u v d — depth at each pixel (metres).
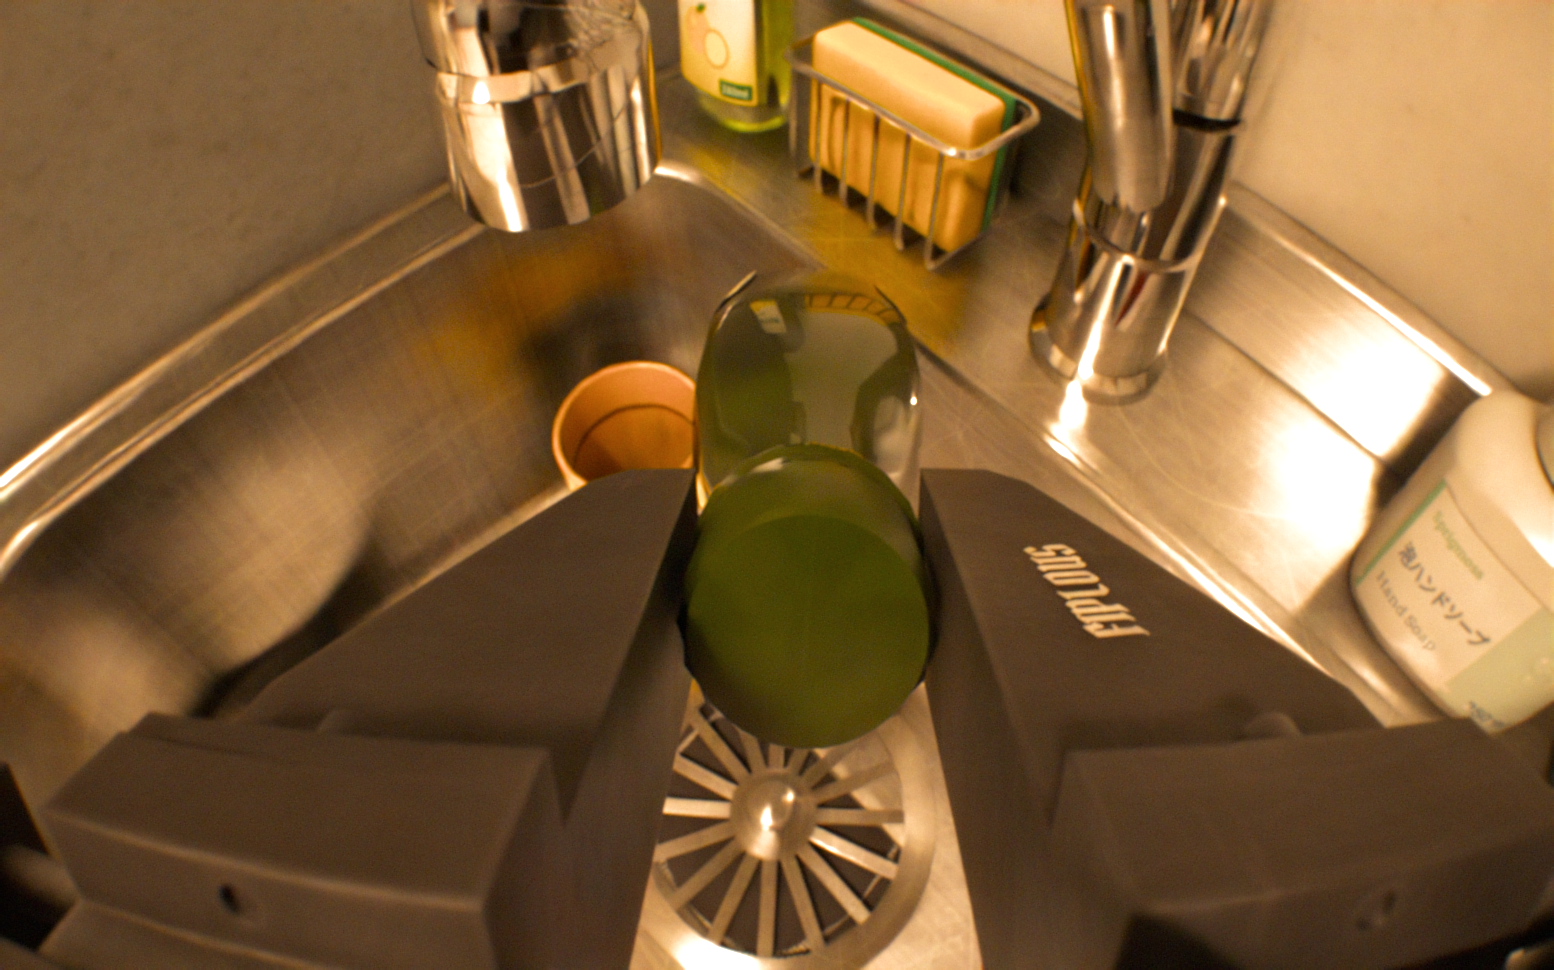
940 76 0.300
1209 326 0.314
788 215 0.351
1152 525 0.259
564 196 0.081
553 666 0.069
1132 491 0.267
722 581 0.089
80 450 0.276
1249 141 0.271
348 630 0.417
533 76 0.071
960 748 0.083
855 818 0.374
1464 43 0.189
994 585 0.083
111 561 0.290
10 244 0.242
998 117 0.292
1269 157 0.268
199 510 0.315
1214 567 0.249
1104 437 0.281
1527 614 0.173
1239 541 0.255
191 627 0.340
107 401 0.288
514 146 0.075
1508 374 0.227
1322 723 0.058
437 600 0.080
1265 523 0.260
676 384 0.424
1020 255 0.338
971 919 0.348
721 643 0.091
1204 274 0.302
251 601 0.362
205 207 0.305
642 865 0.075
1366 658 0.228
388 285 0.335
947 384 0.305
